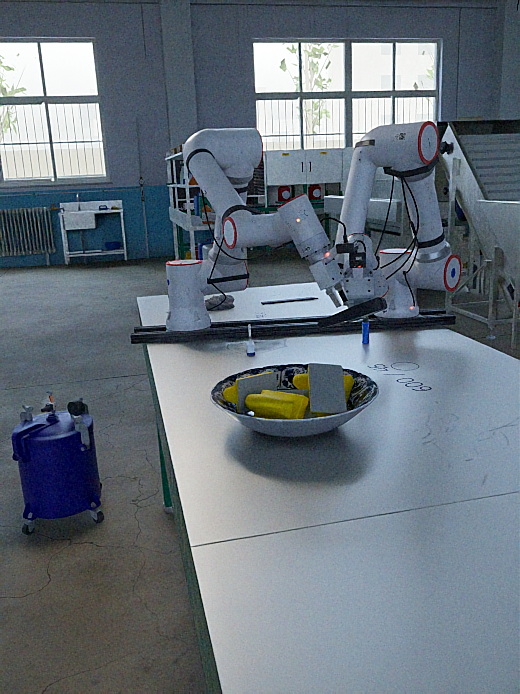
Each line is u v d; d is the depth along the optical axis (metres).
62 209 10.355
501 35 11.148
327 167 10.042
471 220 5.084
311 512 0.975
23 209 10.109
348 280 1.627
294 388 1.444
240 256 2.037
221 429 1.310
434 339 1.921
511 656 0.672
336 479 1.075
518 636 0.700
